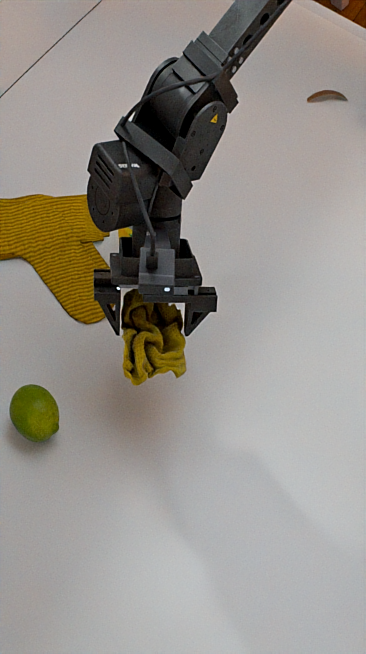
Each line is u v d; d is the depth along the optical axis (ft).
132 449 3.139
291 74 4.282
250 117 4.101
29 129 4.038
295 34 4.461
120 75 4.255
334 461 3.124
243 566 2.905
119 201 2.527
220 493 3.050
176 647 2.751
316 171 3.915
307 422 3.210
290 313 3.480
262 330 3.433
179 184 2.588
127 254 2.963
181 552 2.929
